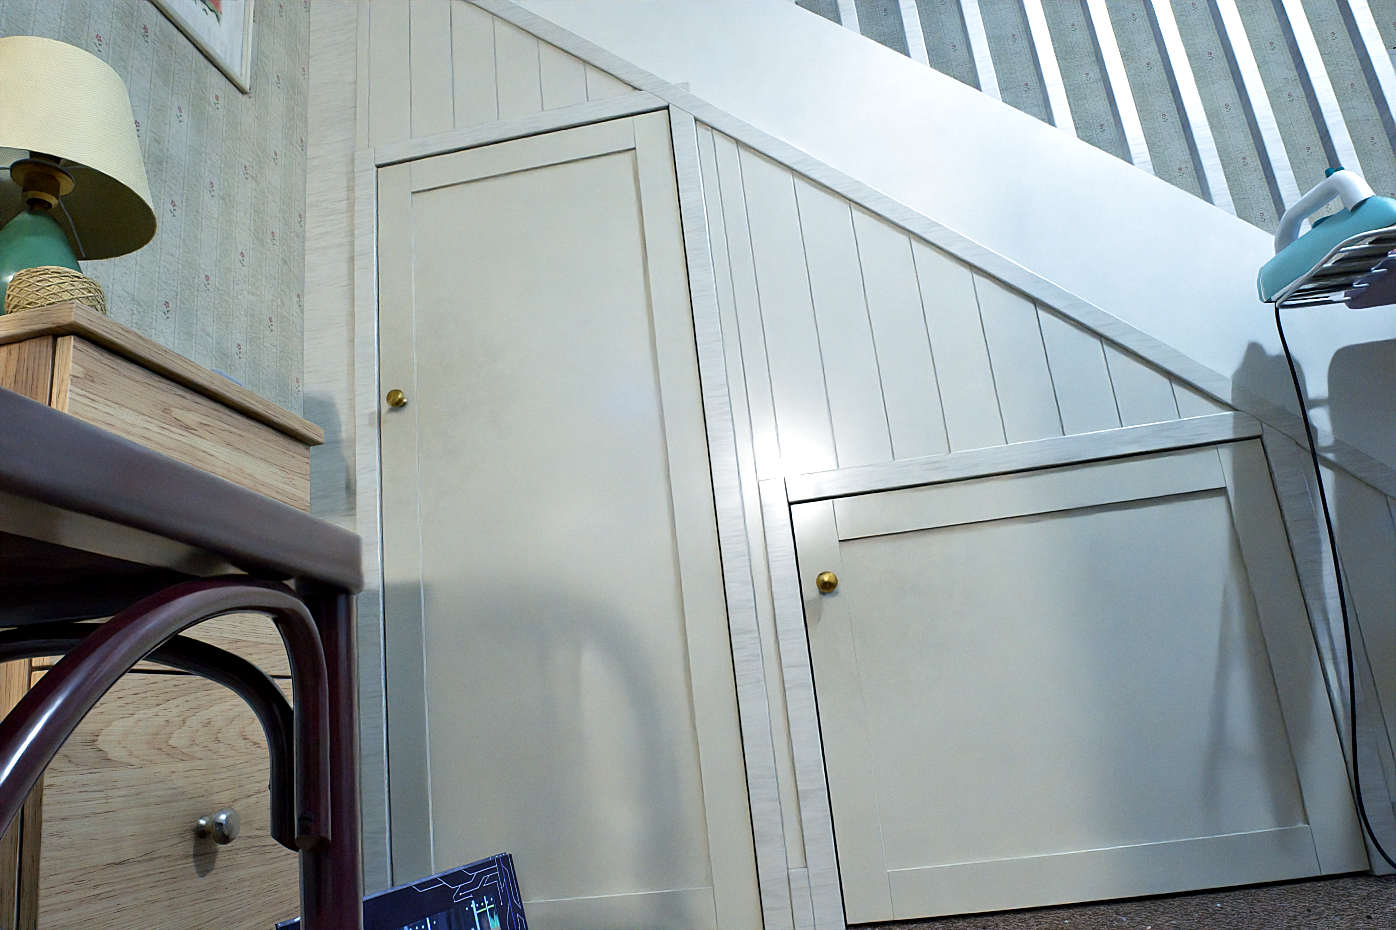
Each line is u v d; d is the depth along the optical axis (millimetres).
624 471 1570
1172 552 1396
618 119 1734
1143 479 1422
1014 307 1521
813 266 1596
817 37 1711
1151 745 1336
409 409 1656
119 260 1266
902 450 1493
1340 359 1418
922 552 1457
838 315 1567
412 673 1535
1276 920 1105
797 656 1434
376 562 1586
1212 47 2541
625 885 1407
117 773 746
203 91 1515
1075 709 1365
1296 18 1570
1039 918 1269
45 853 664
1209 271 1485
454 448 1632
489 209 1741
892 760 1389
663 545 1528
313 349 1722
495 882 936
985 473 1456
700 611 1483
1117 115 1589
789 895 1352
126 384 825
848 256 1590
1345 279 1290
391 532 1603
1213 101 2501
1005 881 1317
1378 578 1330
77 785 704
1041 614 1406
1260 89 1549
